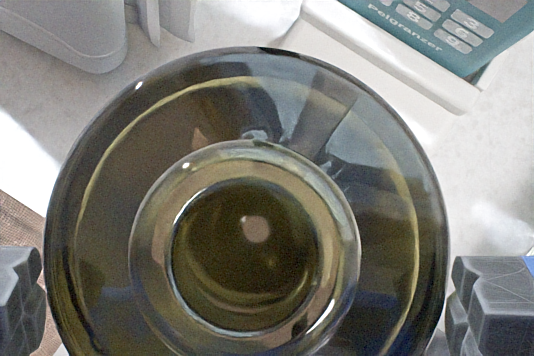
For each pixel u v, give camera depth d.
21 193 0.323
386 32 0.302
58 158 0.324
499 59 0.300
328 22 0.301
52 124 0.325
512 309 0.109
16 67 0.327
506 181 0.325
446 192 0.325
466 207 0.324
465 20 0.253
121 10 0.285
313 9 0.301
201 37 0.328
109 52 0.301
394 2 0.276
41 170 0.324
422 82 0.300
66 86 0.326
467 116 0.327
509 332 0.110
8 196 0.321
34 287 0.121
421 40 0.295
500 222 0.324
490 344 0.111
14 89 0.326
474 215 0.324
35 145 0.324
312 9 0.301
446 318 0.129
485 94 0.327
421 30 0.285
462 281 0.120
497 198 0.325
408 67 0.300
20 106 0.325
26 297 0.119
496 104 0.327
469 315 0.116
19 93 0.326
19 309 0.114
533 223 0.324
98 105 0.326
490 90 0.328
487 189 0.325
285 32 0.328
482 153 0.326
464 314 0.123
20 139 0.325
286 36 0.319
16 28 0.303
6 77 0.326
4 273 0.114
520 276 0.116
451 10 0.253
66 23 0.284
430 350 0.227
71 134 0.325
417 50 0.308
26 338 0.118
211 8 0.329
